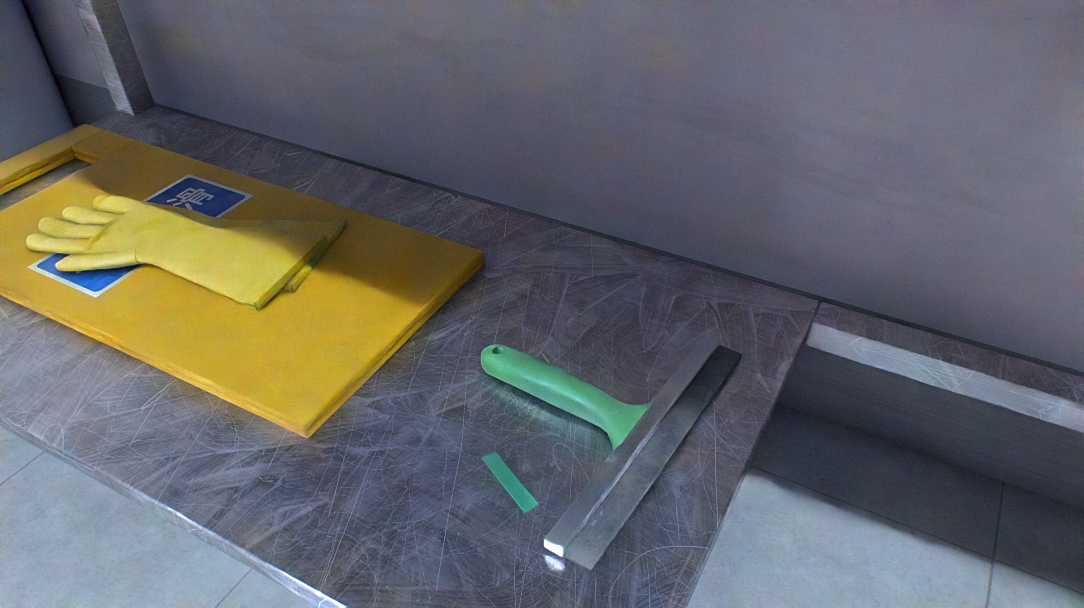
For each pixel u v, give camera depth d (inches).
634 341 27.68
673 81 28.45
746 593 27.99
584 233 32.80
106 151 37.45
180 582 28.71
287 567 21.10
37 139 46.83
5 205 35.18
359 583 20.70
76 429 24.99
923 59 24.03
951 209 26.25
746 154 28.71
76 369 27.08
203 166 36.24
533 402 25.53
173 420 25.21
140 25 41.40
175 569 29.12
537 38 30.17
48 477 32.48
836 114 26.28
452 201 34.87
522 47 30.73
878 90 25.19
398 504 22.58
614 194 32.67
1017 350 28.01
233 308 28.39
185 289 29.28
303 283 29.44
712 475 23.18
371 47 34.51
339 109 37.75
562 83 30.79
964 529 29.86
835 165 27.31
